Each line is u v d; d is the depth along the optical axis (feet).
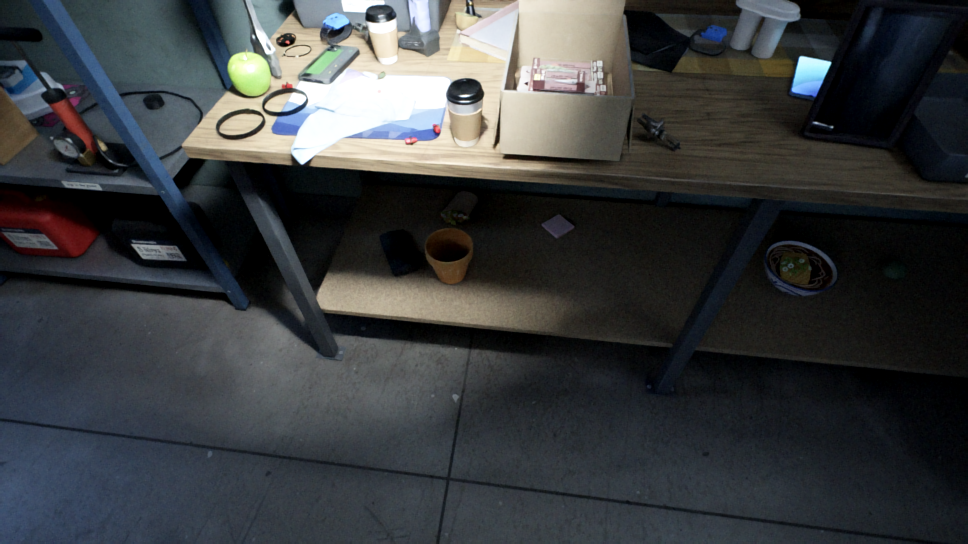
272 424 4.848
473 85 2.750
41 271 5.670
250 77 3.198
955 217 5.400
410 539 4.185
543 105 2.638
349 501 4.386
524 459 4.587
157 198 6.378
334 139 3.030
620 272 5.029
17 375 5.245
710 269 5.031
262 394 5.052
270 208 3.715
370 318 5.616
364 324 5.567
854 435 4.668
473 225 5.493
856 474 4.446
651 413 4.843
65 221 5.491
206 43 4.987
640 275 5.000
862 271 4.976
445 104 3.257
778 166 2.807
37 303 5.845
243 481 4.512
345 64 3.552
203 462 4.628
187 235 4.790
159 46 5.083
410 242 5.349
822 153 2.872
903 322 4.588
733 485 4.407
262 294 5.863
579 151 2.770
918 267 4.994
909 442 4.616
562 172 2.822
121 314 5.720
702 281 4.936
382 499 4.391
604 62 3.408
